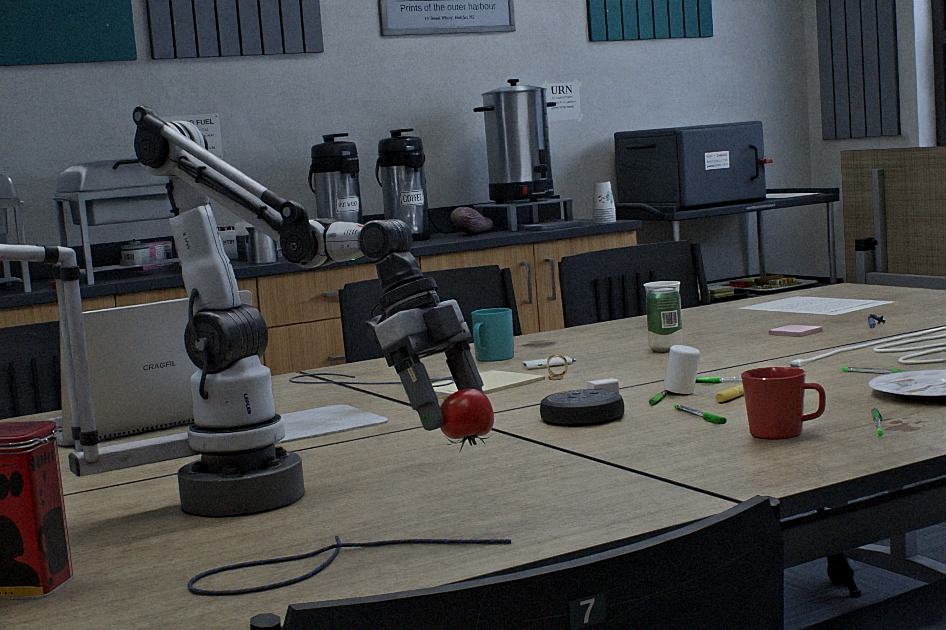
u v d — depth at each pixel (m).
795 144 5.614
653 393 2.181
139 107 1.623
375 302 3.148
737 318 2.940
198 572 1.417
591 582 0.940
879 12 5.195
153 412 2.189
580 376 2.388
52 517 1.393
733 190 4.862
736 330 2.771
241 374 1.646
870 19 5.240
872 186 4.927
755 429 1.813
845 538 1.984
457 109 4.821
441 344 1.495
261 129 4.466
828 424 1.862
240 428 1.649
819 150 5.606
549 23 4.983
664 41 5.245
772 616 1.075
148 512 1.682
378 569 1.379
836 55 5.425
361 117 4.640
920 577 3.078
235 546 1.502
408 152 4.421
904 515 2.041
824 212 5.629
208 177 1.616
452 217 4.449
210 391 1.640
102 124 4.209
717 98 5.394
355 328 3.105
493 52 4.876
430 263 4.246
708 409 2.025
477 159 4.876
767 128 5.533
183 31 4.295
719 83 5.393
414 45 4.719
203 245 1.653
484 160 4.890
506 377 2.399
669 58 5.263
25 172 4.106
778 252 5.611
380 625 0.895
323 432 2.062
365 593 1.307
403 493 1.676
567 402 1.991
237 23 4.381
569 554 1.384
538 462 1.780
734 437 1.831
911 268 4.814
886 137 5.273
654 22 5.194
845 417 1.897
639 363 2.473
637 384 2.270
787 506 1.527
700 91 5.349
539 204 5.000
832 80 5.464
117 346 2.108
